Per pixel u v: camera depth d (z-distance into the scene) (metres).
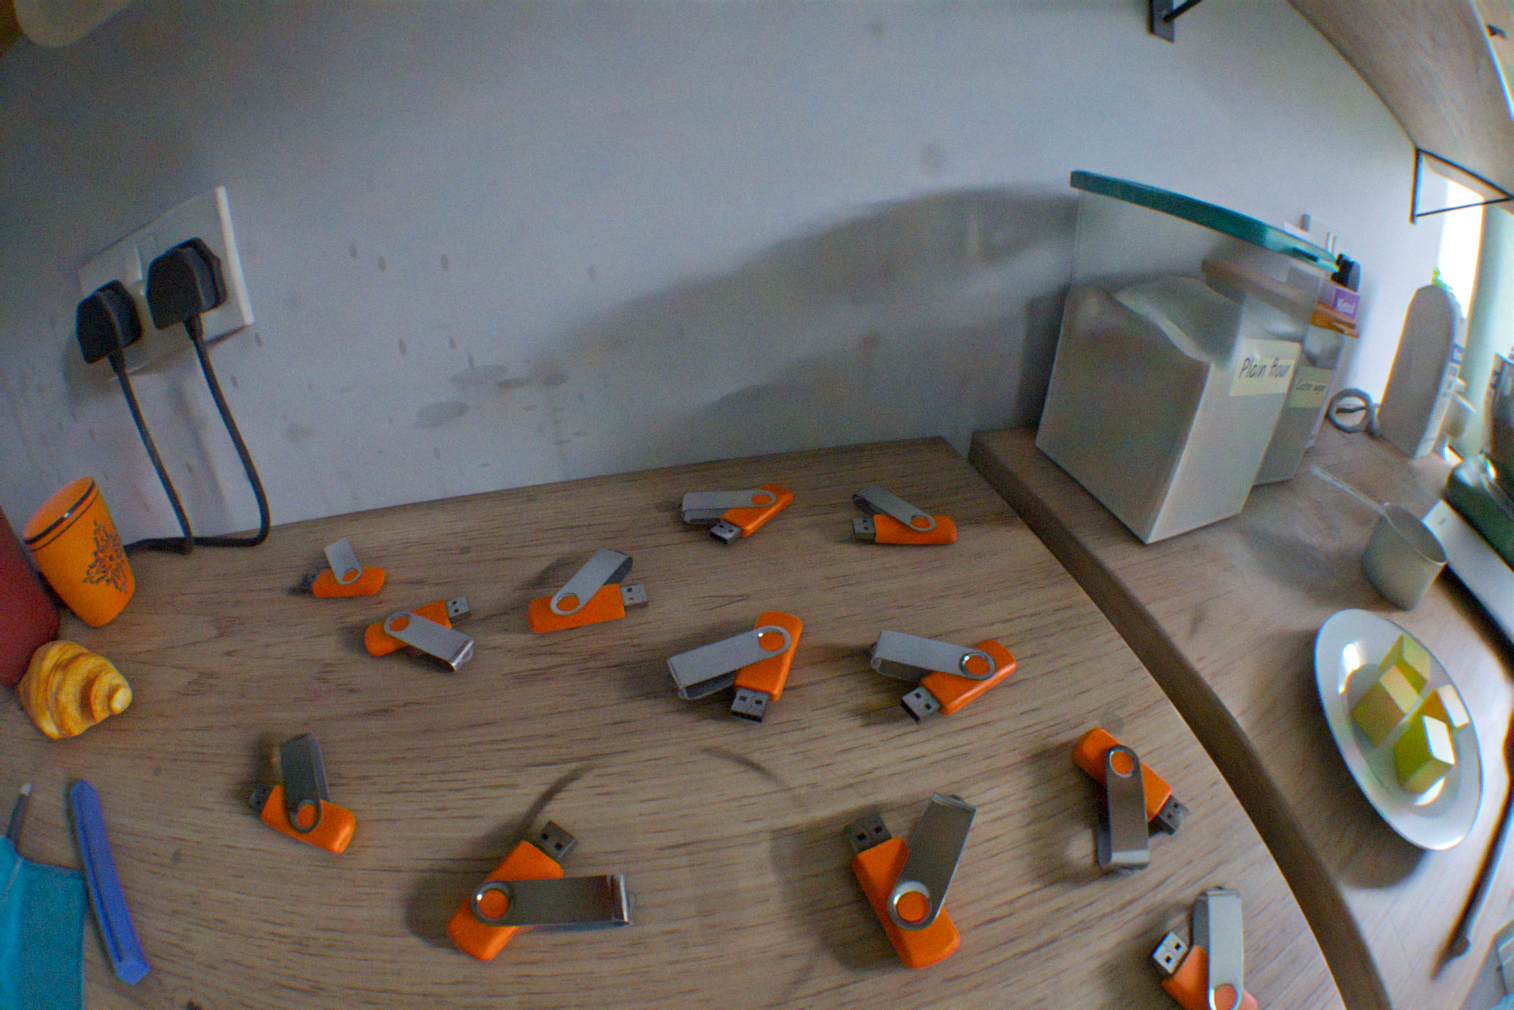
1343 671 0.173
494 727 0.205
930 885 0.143
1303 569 0.248
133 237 0.183
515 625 0.250
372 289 0.261
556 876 0.151
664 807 0.179
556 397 0.322
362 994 0.111
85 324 0.178
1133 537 0.285
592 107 0.235
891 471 0.347
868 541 0.293
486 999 0.119
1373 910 0.081
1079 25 0.229
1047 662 0.221
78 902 0.085
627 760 0.195
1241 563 0.259
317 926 0.127
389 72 0.197
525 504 0.329
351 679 0.219
